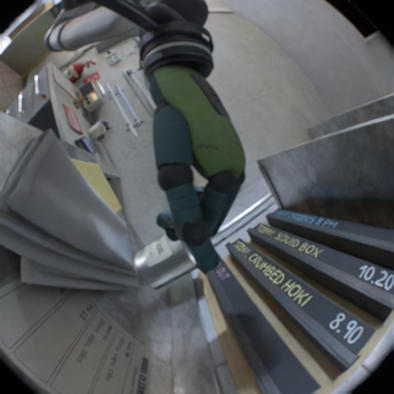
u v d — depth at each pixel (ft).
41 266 0.256
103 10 0.184
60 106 1.508
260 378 0.220
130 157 3.223
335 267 0.457
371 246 0.346
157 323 0.730
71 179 0.431
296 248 0.772
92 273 0.427
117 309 0.548
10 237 0.169
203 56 0.263
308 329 0.304
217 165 0.278
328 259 0.528
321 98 3.823
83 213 0.465
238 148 0.313
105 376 0.193
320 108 3.825
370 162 0.404
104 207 0.657
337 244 0.599
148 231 3.338
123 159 3.206
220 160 0.276
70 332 0.246
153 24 0.193
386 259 0.242
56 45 0.318
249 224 1.825
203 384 0.320
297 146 0.911
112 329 0.419
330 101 3.517
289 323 0.462
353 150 0.489
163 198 3.347
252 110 3.501
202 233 0.284
